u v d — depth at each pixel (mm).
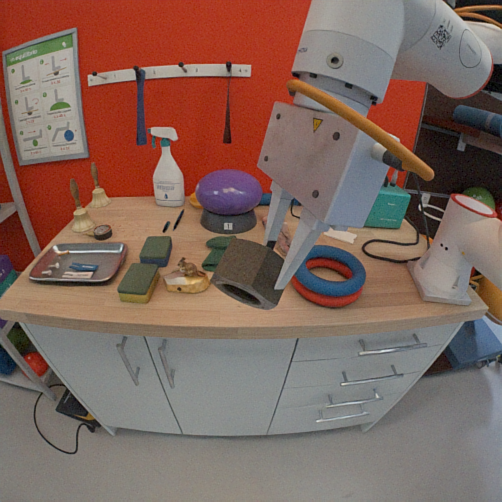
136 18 630
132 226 774
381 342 595
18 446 815
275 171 243
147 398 726
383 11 125
